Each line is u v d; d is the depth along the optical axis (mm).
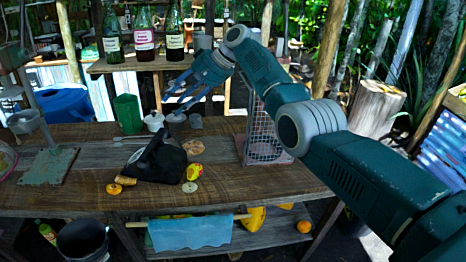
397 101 2256
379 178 233
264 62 470
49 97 1518
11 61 543
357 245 1418
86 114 1729
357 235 1441
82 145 927
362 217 264
